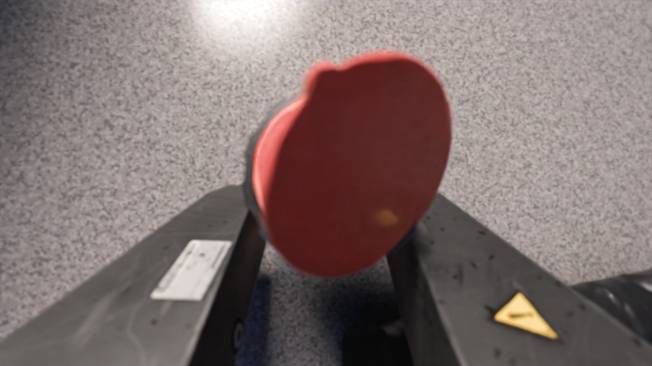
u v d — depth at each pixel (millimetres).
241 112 123
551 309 56
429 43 138
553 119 140
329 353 115
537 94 141
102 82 119
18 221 109
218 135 121
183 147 119
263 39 129
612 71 147
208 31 126
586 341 50
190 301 56
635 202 139
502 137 136
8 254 107
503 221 130
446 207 86
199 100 122
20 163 111
